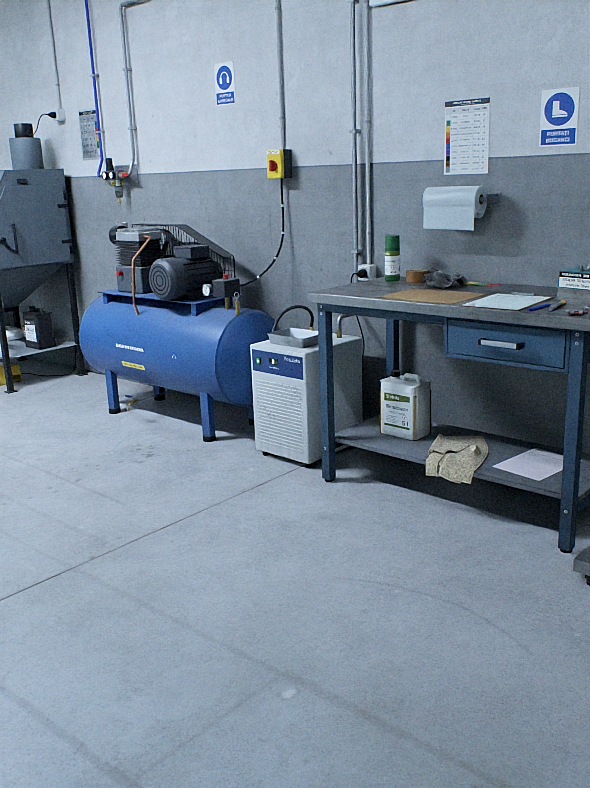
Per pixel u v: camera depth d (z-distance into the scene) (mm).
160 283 3983
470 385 3517
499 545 2825
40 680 2159
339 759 1826
